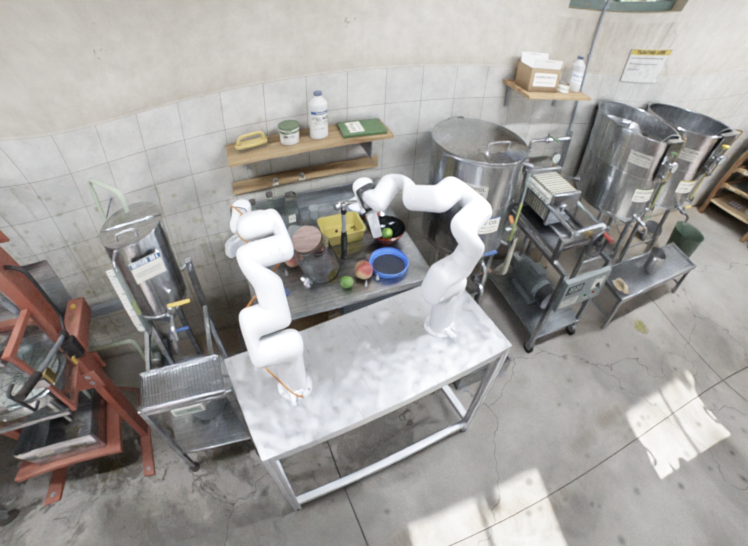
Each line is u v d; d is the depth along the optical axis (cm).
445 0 165.4
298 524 187.9
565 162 277.8
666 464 207.8
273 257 123.3
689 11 214.9
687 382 248.6
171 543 172.5
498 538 184.1
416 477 209.4
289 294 181.7
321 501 197.8
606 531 183.0
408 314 175.9
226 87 162.6
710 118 249.7
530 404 241.0
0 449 198.3
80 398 183.3
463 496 201.6
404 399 148.7
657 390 244.7
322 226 210.2
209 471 203.3
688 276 328.3
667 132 230.8
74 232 176.1
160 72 144.5
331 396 148.4
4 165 142.2
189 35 138.6
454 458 217.4
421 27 173.4
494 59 198.6
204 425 197.7
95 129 147.8
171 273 151.2
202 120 169.1
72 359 136.0
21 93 129.0
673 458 210.3
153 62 140.2
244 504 192.6
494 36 187.7
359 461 215.0
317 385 151.2
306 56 166.5
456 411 226.0
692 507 191.3
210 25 139.2
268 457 130.5
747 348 271.3
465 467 213.5
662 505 191.6
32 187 151.8
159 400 155.1
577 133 260.4
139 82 143.3
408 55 182.9
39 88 129.7
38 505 179.9
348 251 201.7
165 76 146.7
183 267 170.3
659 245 357.4
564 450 218.6
